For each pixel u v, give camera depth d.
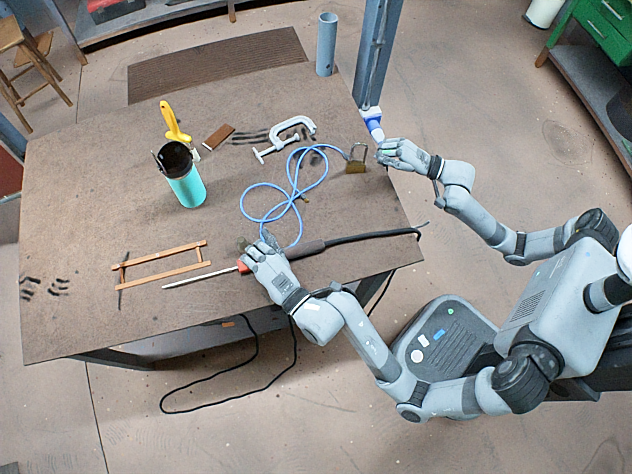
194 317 0.876
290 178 1.018
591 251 0.688
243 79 1.162
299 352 1.659
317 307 0.763
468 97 2.265
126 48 2.392
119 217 0.969
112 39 2.441
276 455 1.485
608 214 1.980
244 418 1.542
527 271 1.826
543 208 1.973
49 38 2.469
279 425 1.535
